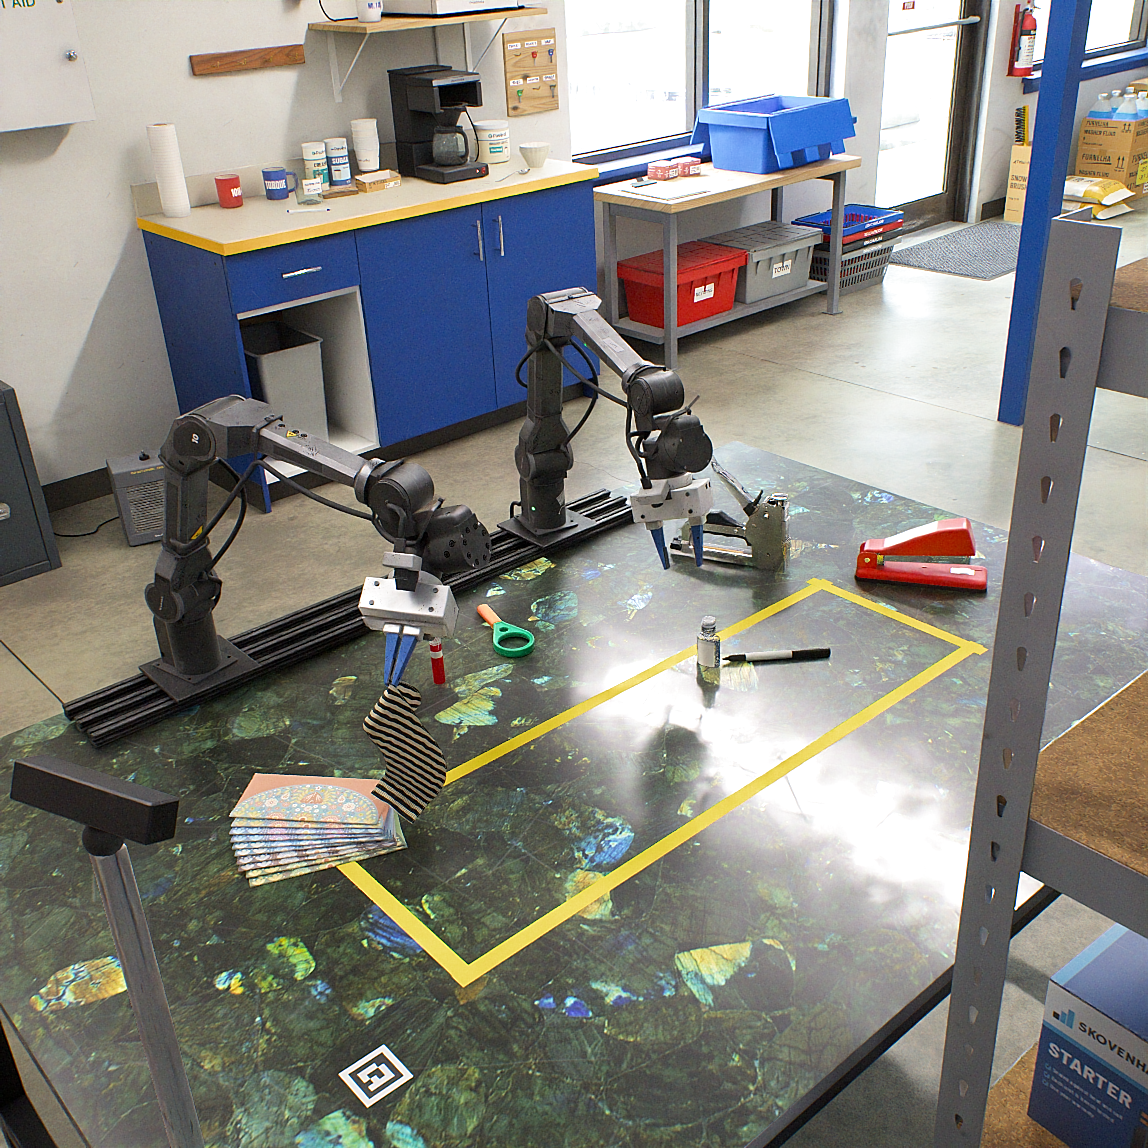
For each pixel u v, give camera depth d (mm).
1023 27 6952
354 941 1332
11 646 3484
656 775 1562
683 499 1726
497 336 4578
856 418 4722
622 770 1575
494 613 1919
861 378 5114
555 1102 1141
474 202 4293
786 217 6295
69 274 4075
